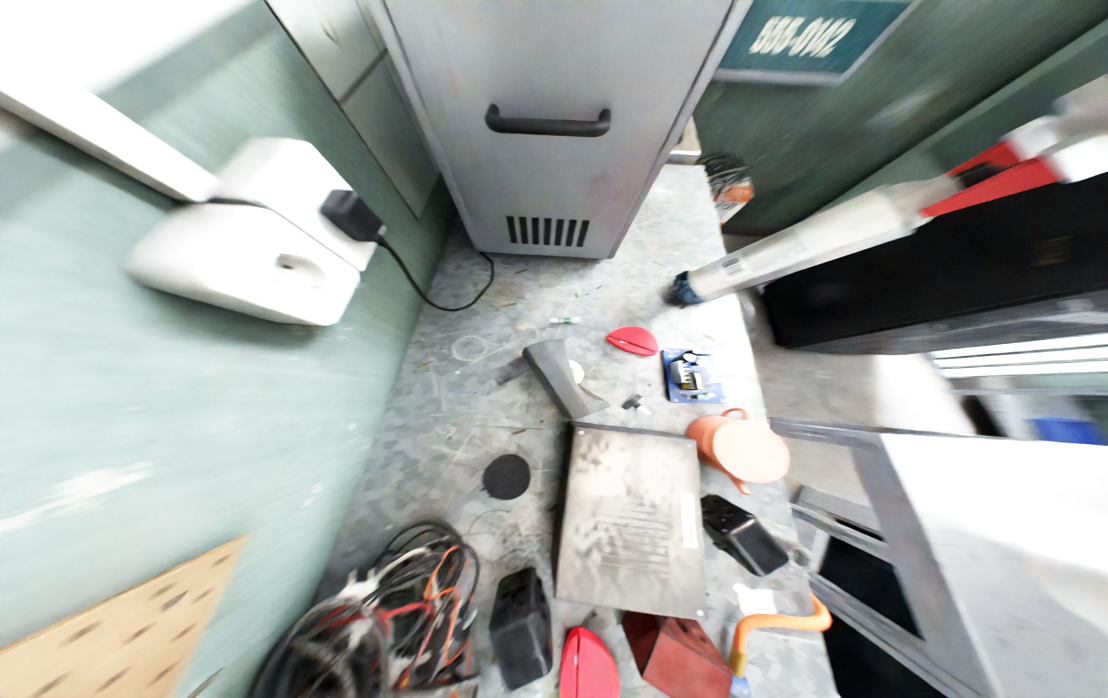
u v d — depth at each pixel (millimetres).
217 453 160
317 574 252
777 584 257
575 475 241
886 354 1151
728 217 1231
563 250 395
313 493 236
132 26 112
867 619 360
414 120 318
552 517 279
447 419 322
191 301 141
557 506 274
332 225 182
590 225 334
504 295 402
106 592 123
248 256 135
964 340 888
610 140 223
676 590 206
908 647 320
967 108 869
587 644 229
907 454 351
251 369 173
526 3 148
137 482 129
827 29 680
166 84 123
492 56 173
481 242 390
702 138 1027
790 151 1053
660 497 232
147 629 130
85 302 109
